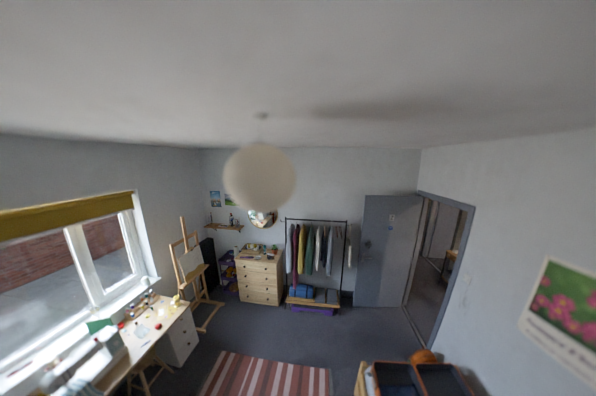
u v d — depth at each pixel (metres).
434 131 1.106
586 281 0.676
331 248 2.262
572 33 0.230
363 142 1.863
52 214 1.096
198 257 2.382
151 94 0.527
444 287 3.061
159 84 0.463
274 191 0.771
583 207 0.695
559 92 0.399
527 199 0.955
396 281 2.558
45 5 0.195
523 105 0.512
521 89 0.409
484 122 0.779
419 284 3.190
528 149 0.945
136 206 1.833
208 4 0.218
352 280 2.886
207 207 2.964
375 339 2.148
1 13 0.210
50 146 1.035
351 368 1.803
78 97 0.472
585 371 0.677
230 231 3.006
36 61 0.294
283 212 2.780
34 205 0.973
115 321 1.501
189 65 0.381
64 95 0.446
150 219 1.954
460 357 1.360
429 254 4.111
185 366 1.748
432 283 3.196
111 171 1.495
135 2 0.198
